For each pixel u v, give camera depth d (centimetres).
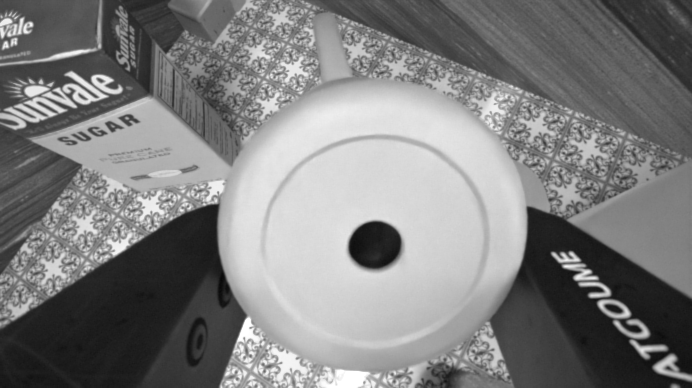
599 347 5.6
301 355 7.6
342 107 6.4
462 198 6.8
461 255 7.1
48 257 32.9
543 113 32.1
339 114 6.4
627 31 23.4
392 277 7.2
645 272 7.2
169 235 8.6
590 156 30.7
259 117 34.7
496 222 6.9
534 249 7.8
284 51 36.5
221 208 7.0
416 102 6.4
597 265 7.4
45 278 32.4
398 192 6.8
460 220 6.9
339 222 6.9
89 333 6.1
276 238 6.9
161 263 7.7
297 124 6.4
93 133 22.8
